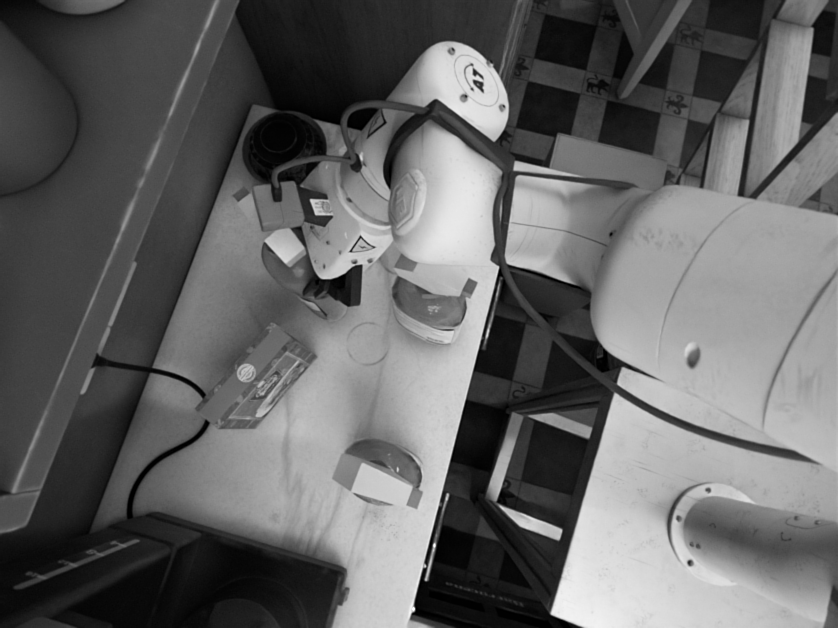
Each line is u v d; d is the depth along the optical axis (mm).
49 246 244
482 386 1605
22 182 242
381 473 420
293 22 654
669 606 630
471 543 1512
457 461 1559
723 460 665
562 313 1582
